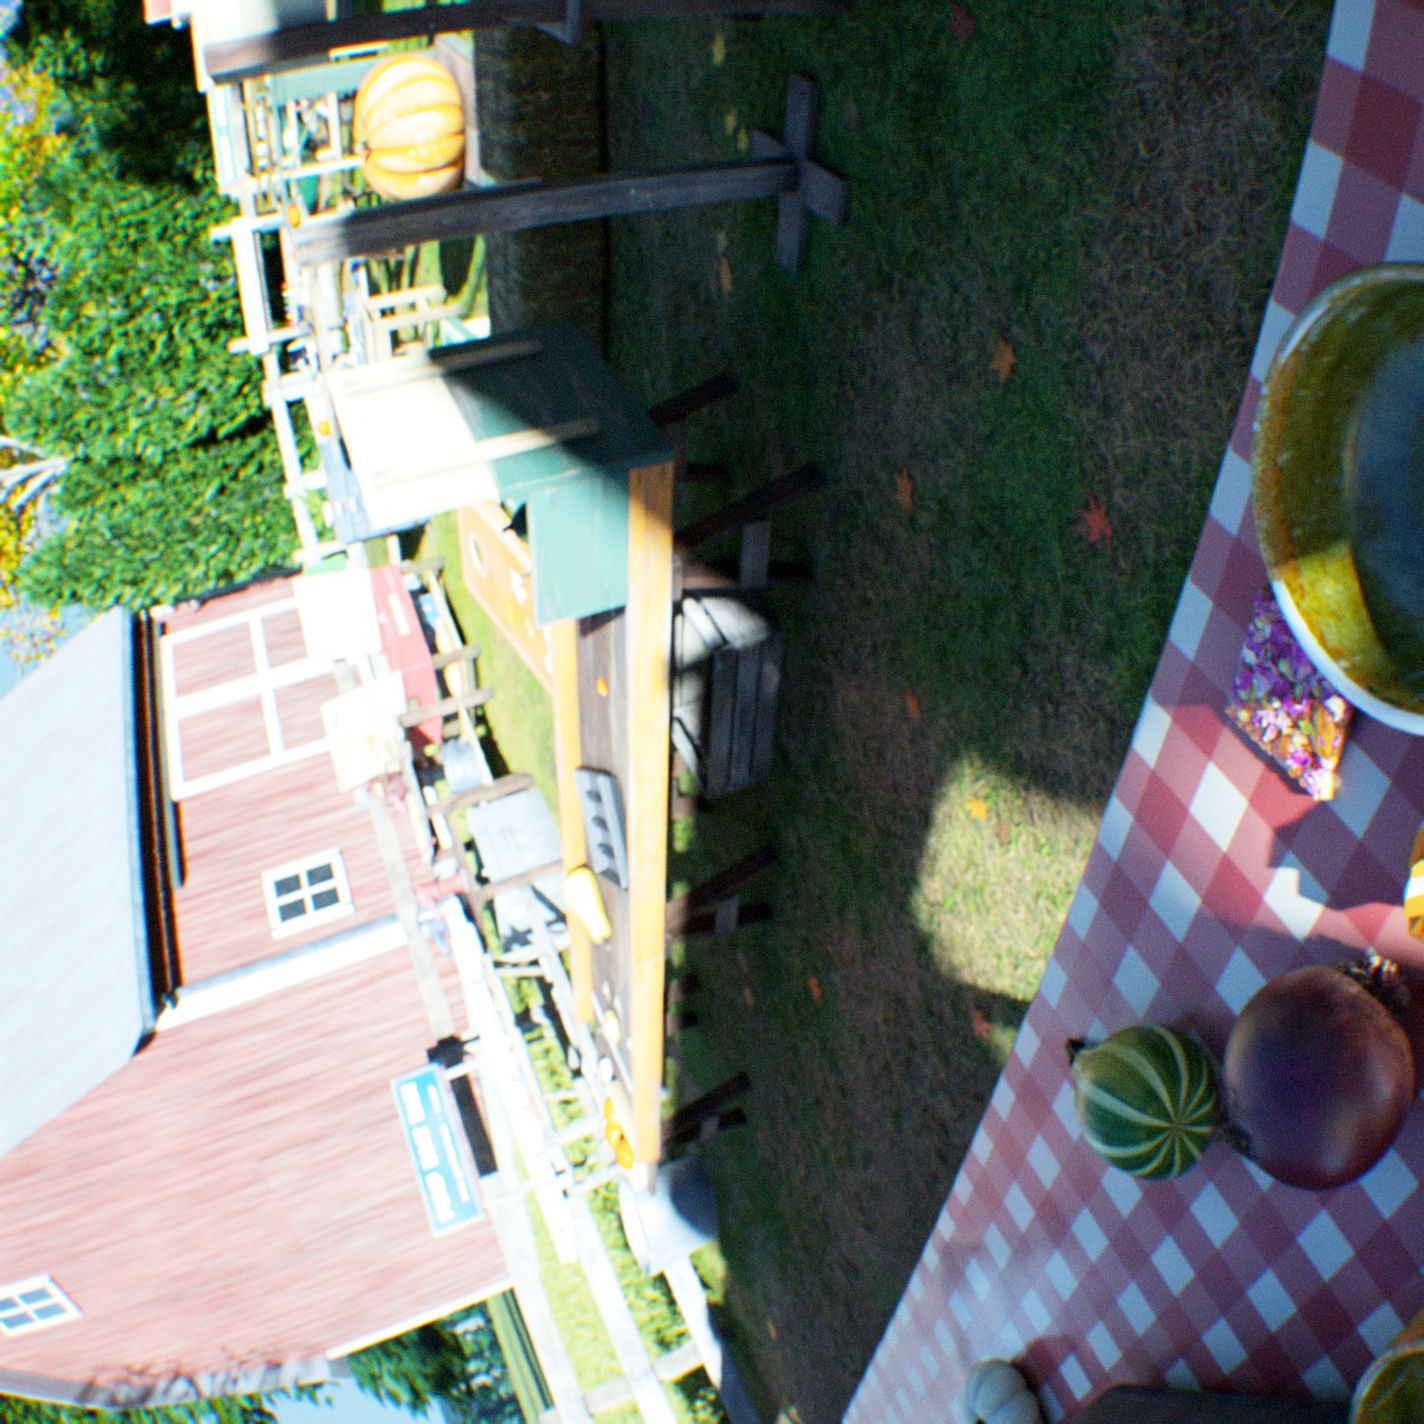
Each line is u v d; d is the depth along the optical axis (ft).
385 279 27.197
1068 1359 2.205
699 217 9.005
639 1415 30.465
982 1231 2.478
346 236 6.037
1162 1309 1.842
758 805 10.987
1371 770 1.216
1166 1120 1.530
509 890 20.228
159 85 33.582
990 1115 2.331
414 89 13.616
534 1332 17.624
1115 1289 1.984
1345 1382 1.386
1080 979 1.914
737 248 8.506
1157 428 4.924
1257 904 1.457
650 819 9.187
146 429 41.303
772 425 8.736
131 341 39.026
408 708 24.577
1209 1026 1.603
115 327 38.313
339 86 14.874
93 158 35.592
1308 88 3.549
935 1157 8.914
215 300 39.096
